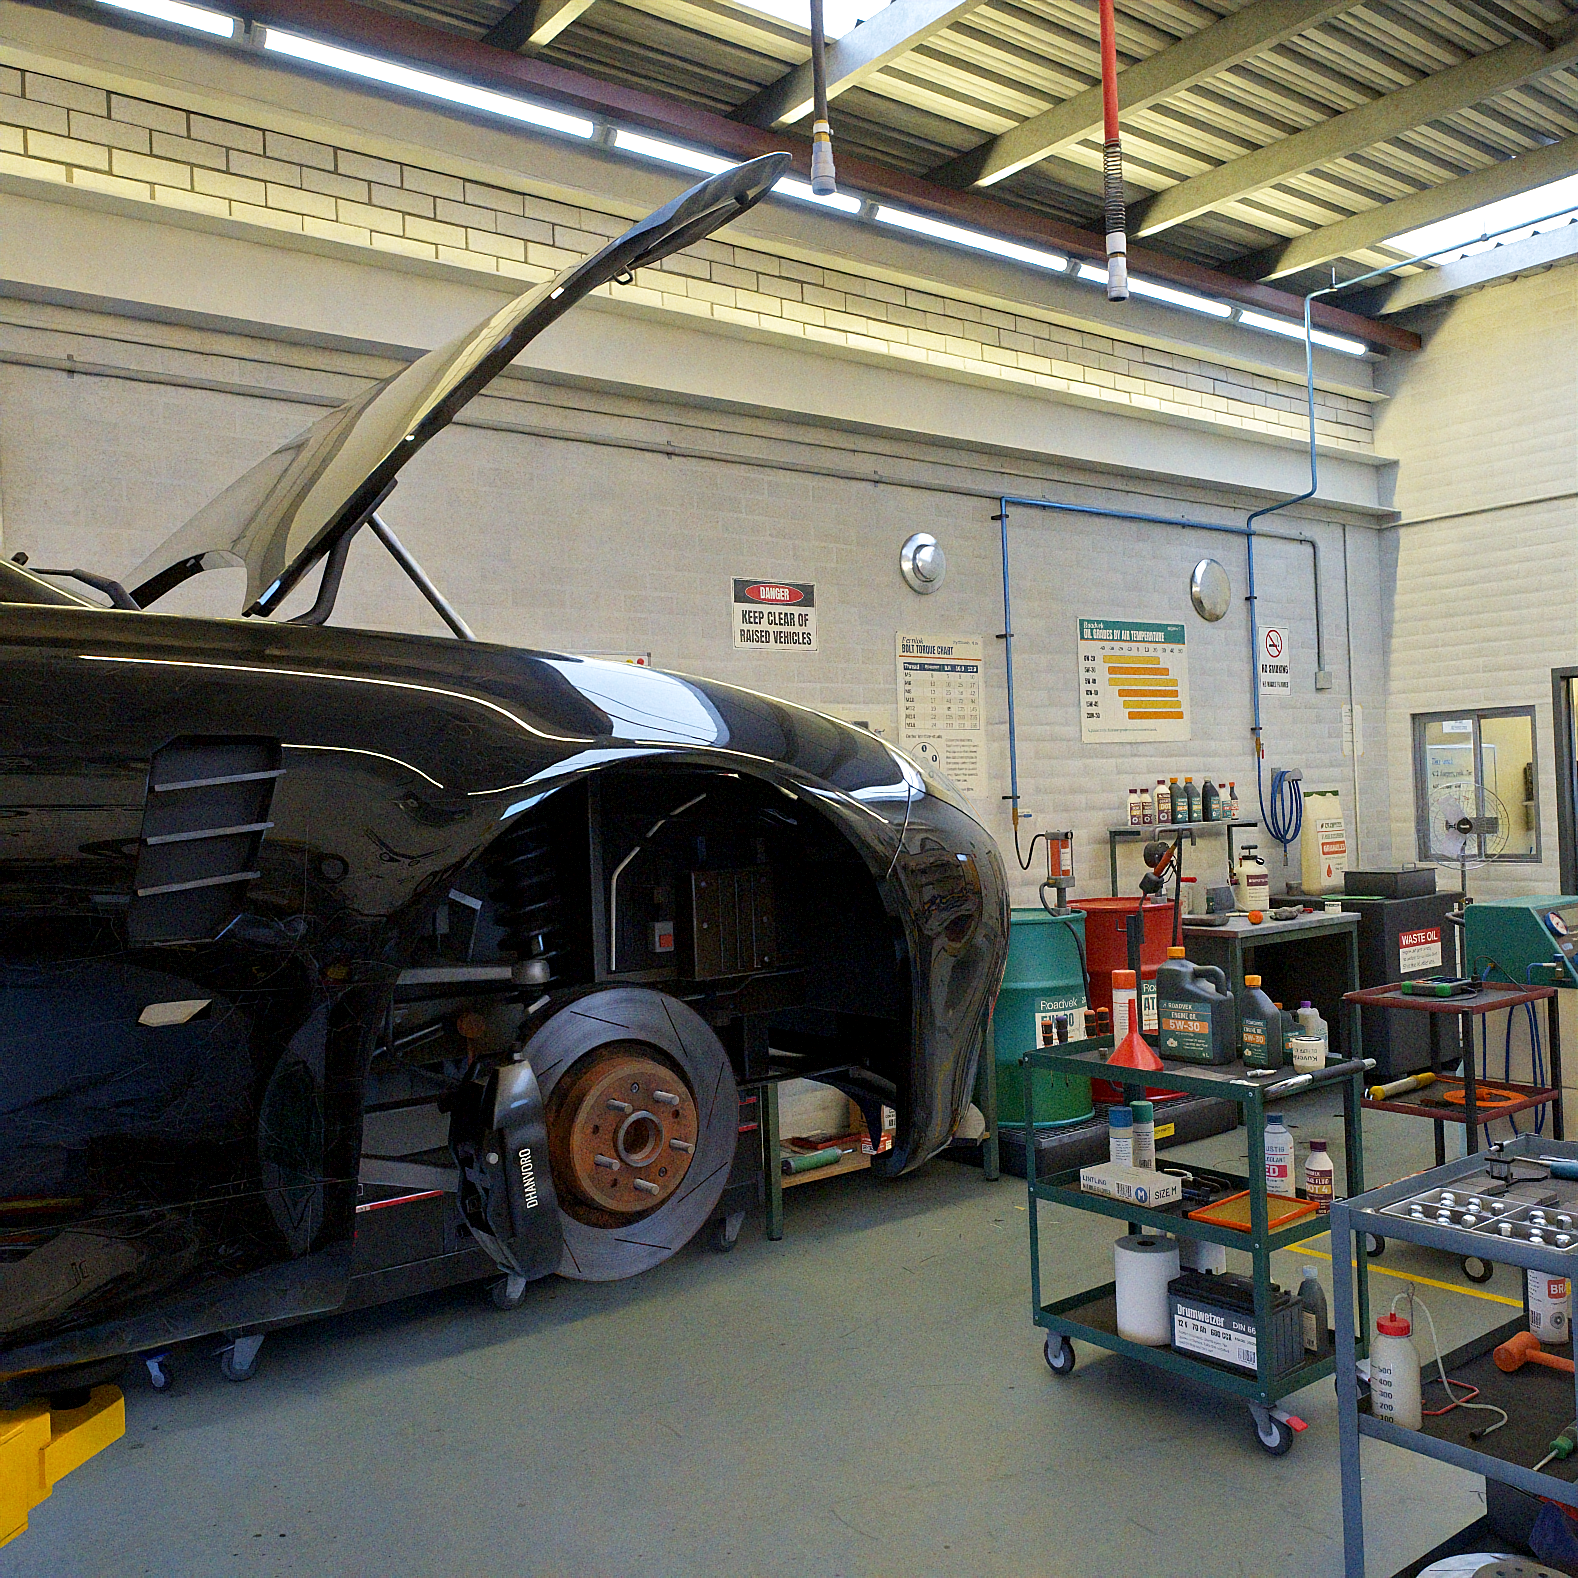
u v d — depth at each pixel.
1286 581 8.407
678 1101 1.808
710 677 5.916
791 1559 3.074
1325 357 8.701
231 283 4.779
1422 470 8.789
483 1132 1.697
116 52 4.585
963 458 6.836
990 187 6.798
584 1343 4.352
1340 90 5.928
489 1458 3.607
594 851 2.072
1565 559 8.152
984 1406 3.799
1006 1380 3.960
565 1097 1.797
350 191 5.052
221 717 1.432
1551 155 6.515
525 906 1.988
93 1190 1.389
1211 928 6.881
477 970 1.911
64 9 4.496
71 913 1.341
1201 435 7.935
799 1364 4.127
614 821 2.105
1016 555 7.036
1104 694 7.391
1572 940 5.116
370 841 1.496
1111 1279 4.735
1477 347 8.510
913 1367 4.074
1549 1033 4.903
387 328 5.103
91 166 4.544
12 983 1.323
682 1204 1.895
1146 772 7.587
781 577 6.155
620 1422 3.787
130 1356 1.481
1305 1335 3.722
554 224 5.552
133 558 4.583
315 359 4.957
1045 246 7.230
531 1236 1.716
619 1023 1.846
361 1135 1.507
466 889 2.121
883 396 6.521
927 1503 3.293
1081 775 7.277
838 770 1.898
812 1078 2.766
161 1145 1.418
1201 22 5.354
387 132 5.128
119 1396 1.482
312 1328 4.568
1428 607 8.781
